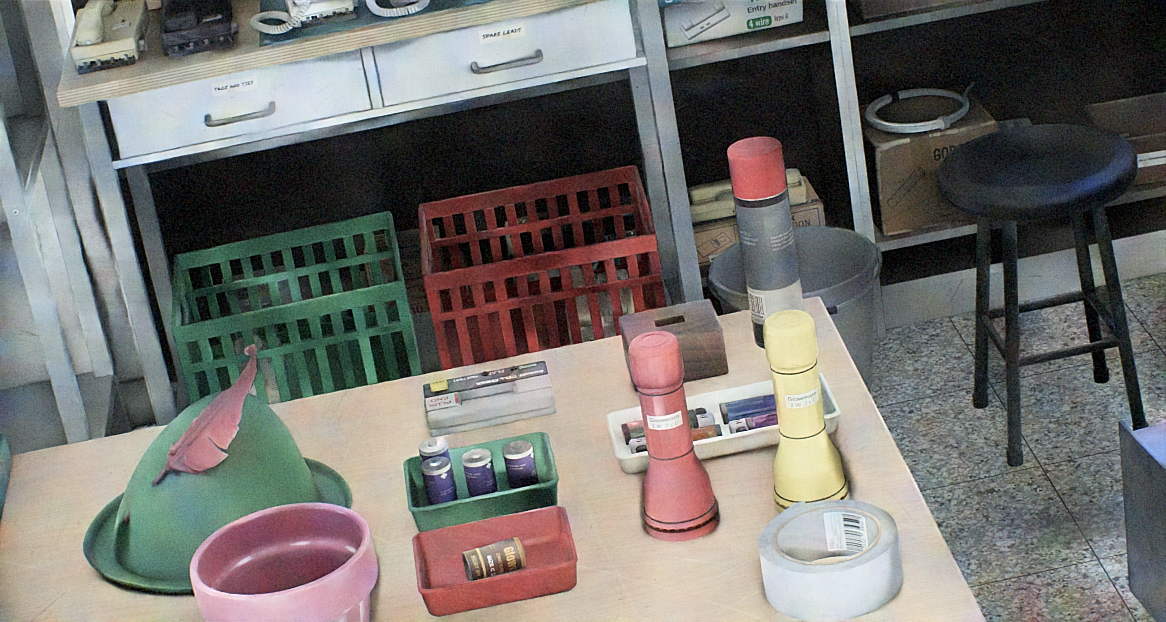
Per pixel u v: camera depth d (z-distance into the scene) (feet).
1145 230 14.170
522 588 6.553
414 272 13.930
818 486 6.688
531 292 13.521
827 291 12.949
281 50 11.577
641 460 7.091
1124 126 14.606
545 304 12.504
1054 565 11.693
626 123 14.310
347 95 11.810
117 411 14.486
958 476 12.613
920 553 6.477
